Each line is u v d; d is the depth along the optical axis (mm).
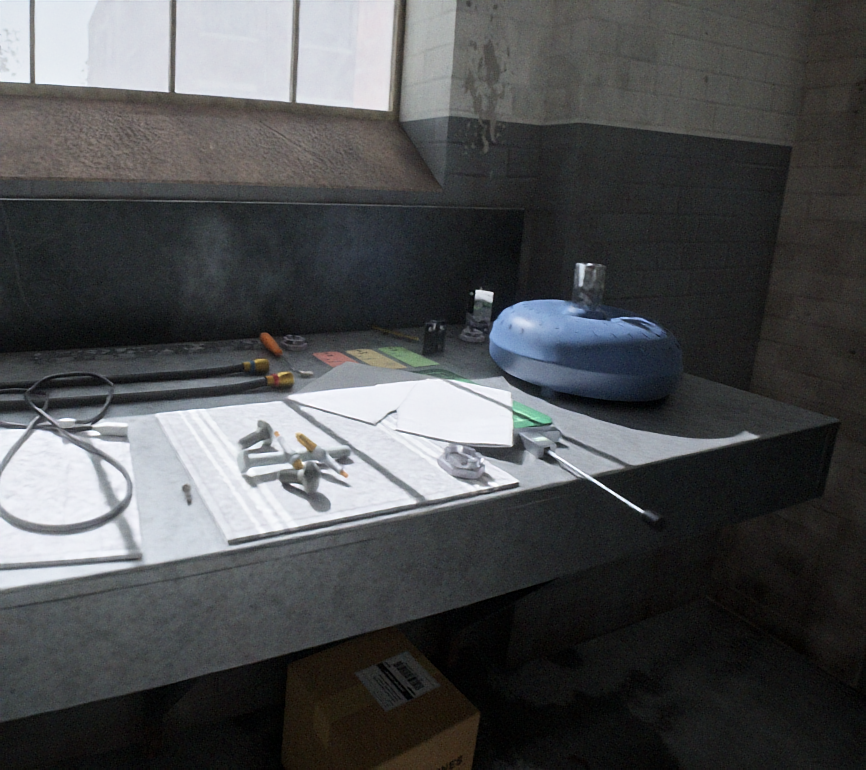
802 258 1507
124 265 1067
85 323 1061
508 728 1313
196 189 1104
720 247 1483
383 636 1267
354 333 1233
